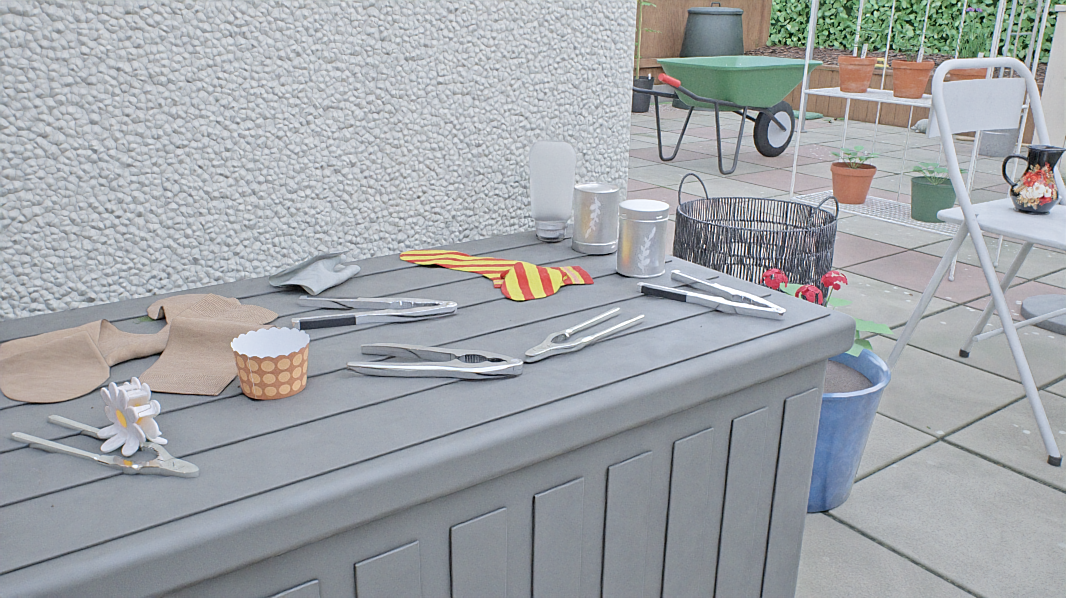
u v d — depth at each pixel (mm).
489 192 1373
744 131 6312
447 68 1269
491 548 810
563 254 1259
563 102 1410
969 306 2796
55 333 899
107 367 848
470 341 949
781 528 1105
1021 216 1994
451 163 1318
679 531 977
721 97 4680
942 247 3451
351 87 1191
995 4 6876
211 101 1087
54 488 653
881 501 1701
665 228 1155
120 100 1026
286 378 796
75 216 1032
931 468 1824
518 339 948
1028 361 2374
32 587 556
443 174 1315
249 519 633
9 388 808
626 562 936
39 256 1021
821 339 1007
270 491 660
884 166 5087
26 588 554
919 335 2543
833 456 1600
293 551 687
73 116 1002
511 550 832
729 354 928
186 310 979
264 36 1104
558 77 1391
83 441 727
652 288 1091
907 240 3538
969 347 2373
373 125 1225
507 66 1329
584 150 1464
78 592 571
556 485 844
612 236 1265
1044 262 3277
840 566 1504
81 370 845
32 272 1022
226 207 1135
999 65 2076
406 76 1234
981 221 1943
